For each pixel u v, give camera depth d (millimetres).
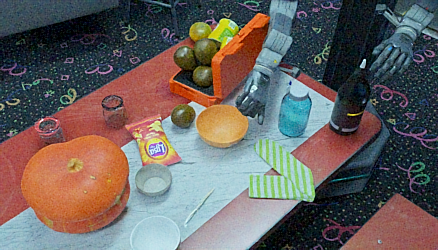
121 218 1335
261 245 2079
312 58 2851
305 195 1373
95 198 1173
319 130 1542
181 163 1455
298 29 3024
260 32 1567
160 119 1518
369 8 1768
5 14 2426
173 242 1264
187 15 3117
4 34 2502
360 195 2243
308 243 2087
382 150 2211
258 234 1306
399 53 1368
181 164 1452
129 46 2919
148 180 1411
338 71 2037
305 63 2823
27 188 1195
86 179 1185
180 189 1395
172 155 1454
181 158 1467
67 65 2807
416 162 2366
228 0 3221
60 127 1451
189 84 1608
